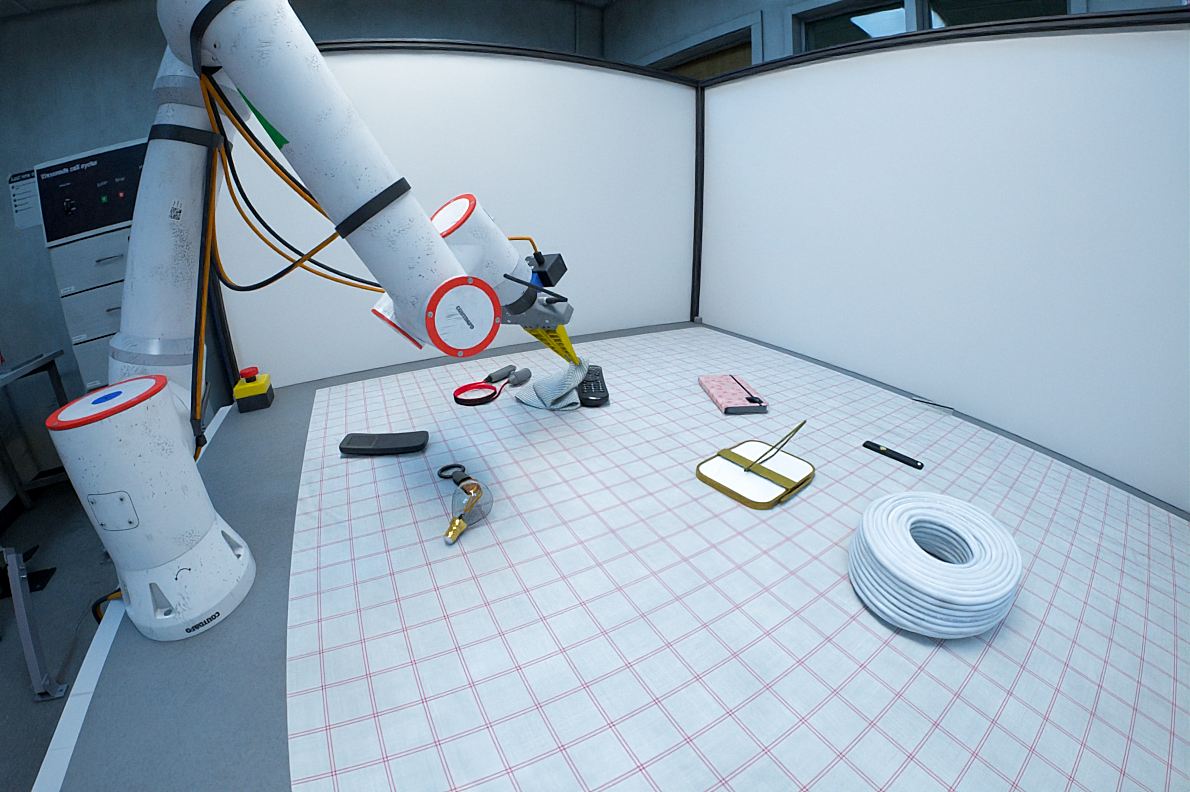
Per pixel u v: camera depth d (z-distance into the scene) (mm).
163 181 288
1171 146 287
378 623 332
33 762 449
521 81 899
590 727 257
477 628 337
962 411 723
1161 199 324
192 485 305
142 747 179
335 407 770
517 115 930
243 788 180
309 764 208
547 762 233
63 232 978
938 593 278
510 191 995
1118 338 434
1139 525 353
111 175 1026
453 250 492
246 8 202
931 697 243
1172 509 364
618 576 396
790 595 362
